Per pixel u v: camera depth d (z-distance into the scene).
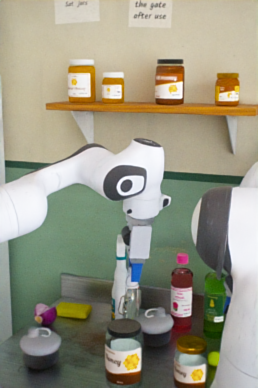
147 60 1.626
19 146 1.843
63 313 1.715
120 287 1.610
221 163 1.604
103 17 1.650
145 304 1.768
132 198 1.285
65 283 1.864
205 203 0.694
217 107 1.407
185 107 1.436
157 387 1.337
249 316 0.633
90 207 1.789
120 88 1.559
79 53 1.700
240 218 0.671
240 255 0.669
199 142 1.616
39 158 1.824
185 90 1.602
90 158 1.257
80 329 1.638
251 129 1.554
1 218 1.063
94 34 1.670
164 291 1.735
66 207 1.822
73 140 1.765
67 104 1.558
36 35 1.741
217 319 1.561
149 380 1.368
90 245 1.817
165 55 1.603
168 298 1.735
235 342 0.656
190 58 1.578
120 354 1.293
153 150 1.242
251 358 0.643
